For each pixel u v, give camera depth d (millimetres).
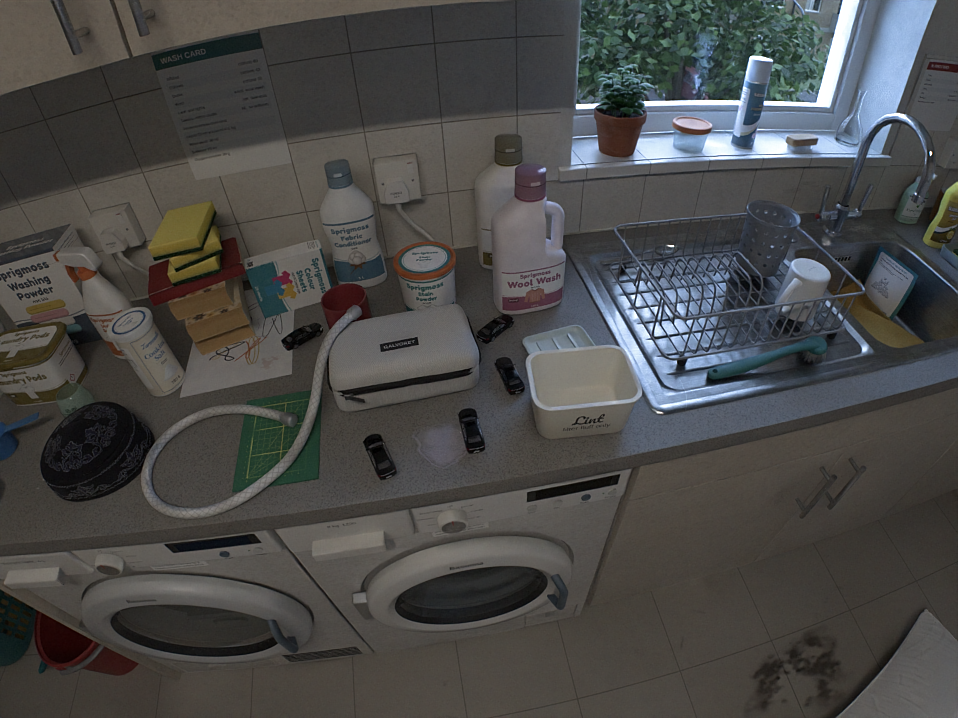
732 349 848
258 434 772
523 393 819
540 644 1342
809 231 1160
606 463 727
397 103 894
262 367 884
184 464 736
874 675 1175
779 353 819
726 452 821
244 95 825
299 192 978
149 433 766
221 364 894
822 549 1474
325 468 727
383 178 964
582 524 941
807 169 1140
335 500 688
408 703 1237
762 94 1026
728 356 866
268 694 1246
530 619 1320
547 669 1292
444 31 819
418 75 865
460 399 815
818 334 867
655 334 914
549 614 1295
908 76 990
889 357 838
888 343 1086
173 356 838
